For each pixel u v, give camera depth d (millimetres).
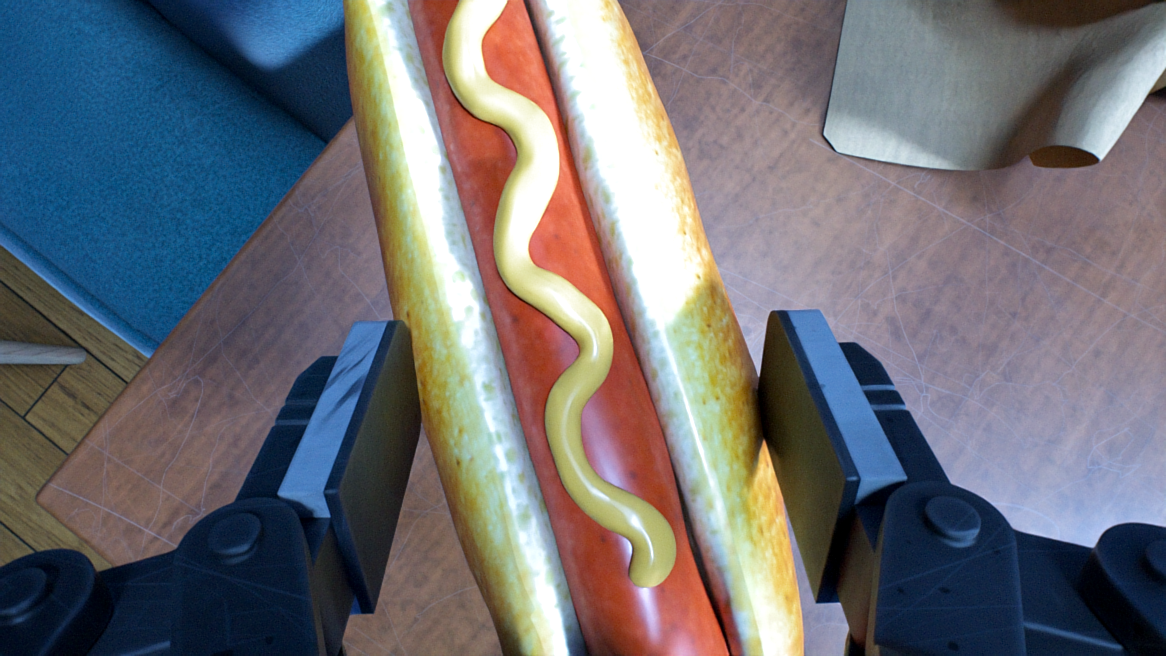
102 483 219
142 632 71
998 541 71
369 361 100
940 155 228
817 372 95
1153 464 226
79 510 218
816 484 90
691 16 238
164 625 71
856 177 233
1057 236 233
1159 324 230
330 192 229
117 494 218
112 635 71
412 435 115
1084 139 181
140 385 222
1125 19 185
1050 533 223
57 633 65
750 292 229
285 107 345
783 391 105
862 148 231
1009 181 234
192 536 74
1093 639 68
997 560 69
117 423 220
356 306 226
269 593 68
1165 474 225
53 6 353
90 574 71
